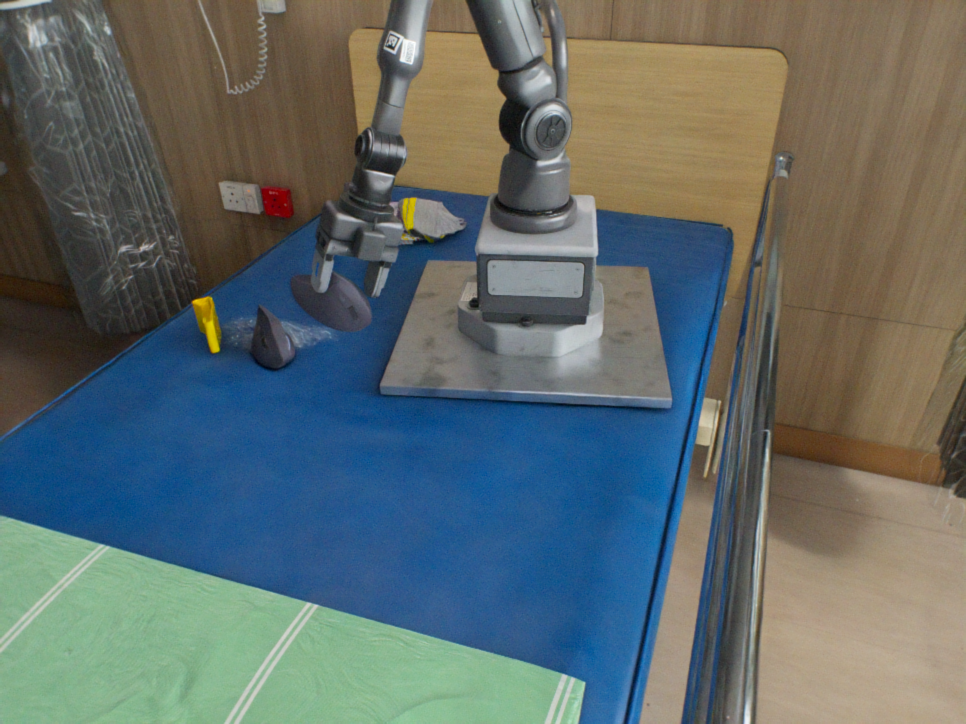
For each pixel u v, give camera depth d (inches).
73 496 35.18
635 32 63.17
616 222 61.67
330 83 75.68
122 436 38.85
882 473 77.30
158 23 78.94
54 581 30.14
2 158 98.16
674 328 47.39
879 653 59.84
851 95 60.08
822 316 70.78
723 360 76.98
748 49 56.62
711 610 23.85
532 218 40.67
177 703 25.60
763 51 56.34
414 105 68.55
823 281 68.95
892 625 62.05
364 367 43.92
